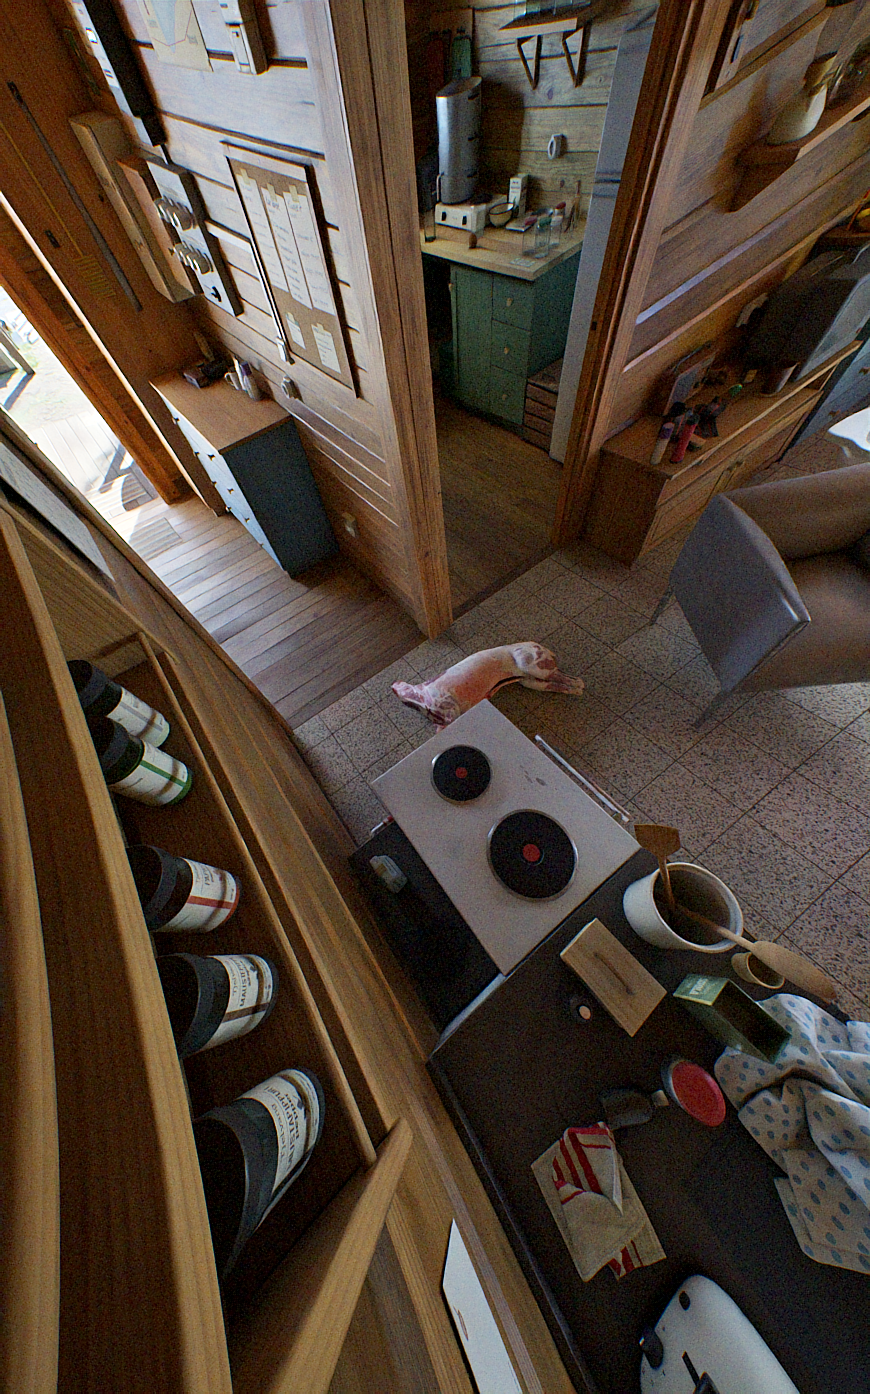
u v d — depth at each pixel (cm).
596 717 204.7
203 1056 29.5
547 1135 70.0
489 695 210.7
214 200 171.8
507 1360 44.4
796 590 140.8
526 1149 69.6
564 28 239.9
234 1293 24.0
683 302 196.2
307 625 267.5
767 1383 50.8
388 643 249.5
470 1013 79.1
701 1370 54.2
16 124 212.3
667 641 221.3
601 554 260.9
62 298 278.0
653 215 159.1
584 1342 61.9
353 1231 17.3
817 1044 71.3
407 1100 58.9
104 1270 11.7
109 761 30.3
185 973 21.7
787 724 190.3
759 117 165.5
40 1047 11.4
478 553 278.6
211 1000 22.0
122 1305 11.4
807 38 160.3
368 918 104.4
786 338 216.8
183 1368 10.8
